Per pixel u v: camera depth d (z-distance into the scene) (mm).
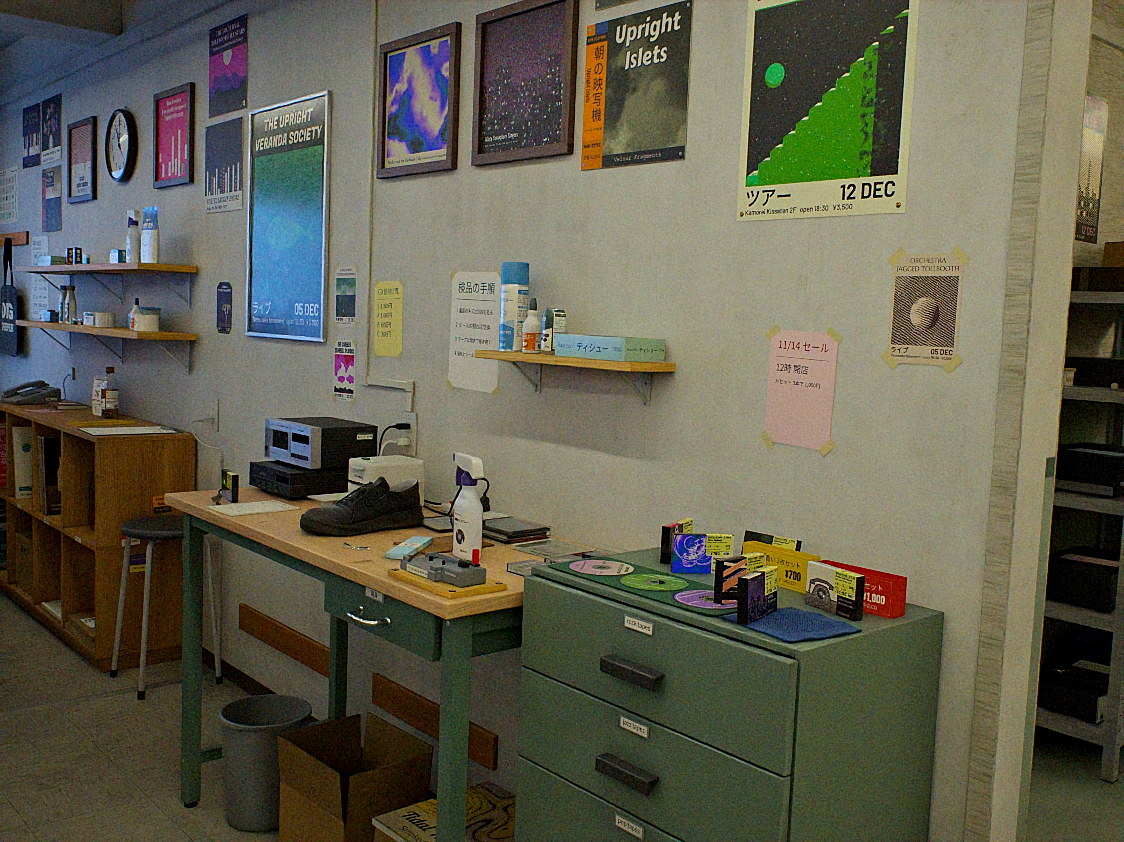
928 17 1768
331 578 2243
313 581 3417
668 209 2217
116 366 4732
